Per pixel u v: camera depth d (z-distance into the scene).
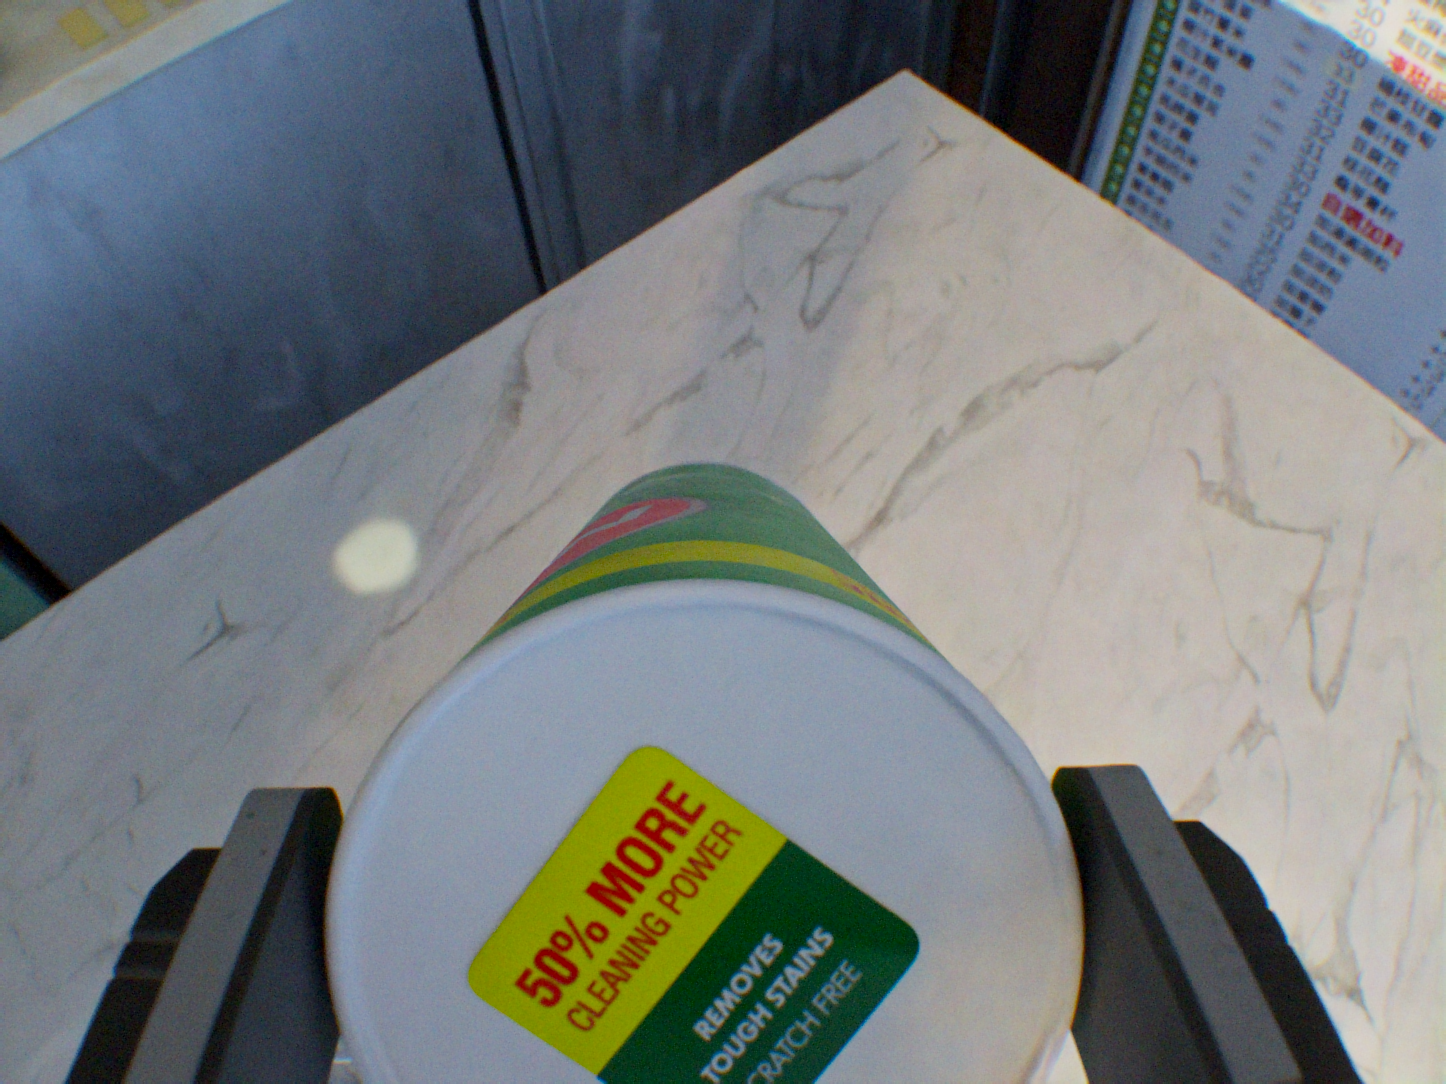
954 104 0.696
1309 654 0.500
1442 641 0.499
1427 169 0.859
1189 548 0.531
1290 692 0.492
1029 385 0.584
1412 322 0.958
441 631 0.527
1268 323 0.597
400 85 0.866
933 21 1.302
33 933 0.461
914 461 0.563
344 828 0.098
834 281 0.626
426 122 0.905
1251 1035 0.077
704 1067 0.102
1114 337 0.597
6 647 0.532
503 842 0.100
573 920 0.100
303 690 0.514
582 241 1.117
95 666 0.525
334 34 0.800
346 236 0.929
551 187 1.061
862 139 0.684
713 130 1.156
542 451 0.577
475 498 0.564
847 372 0.594
